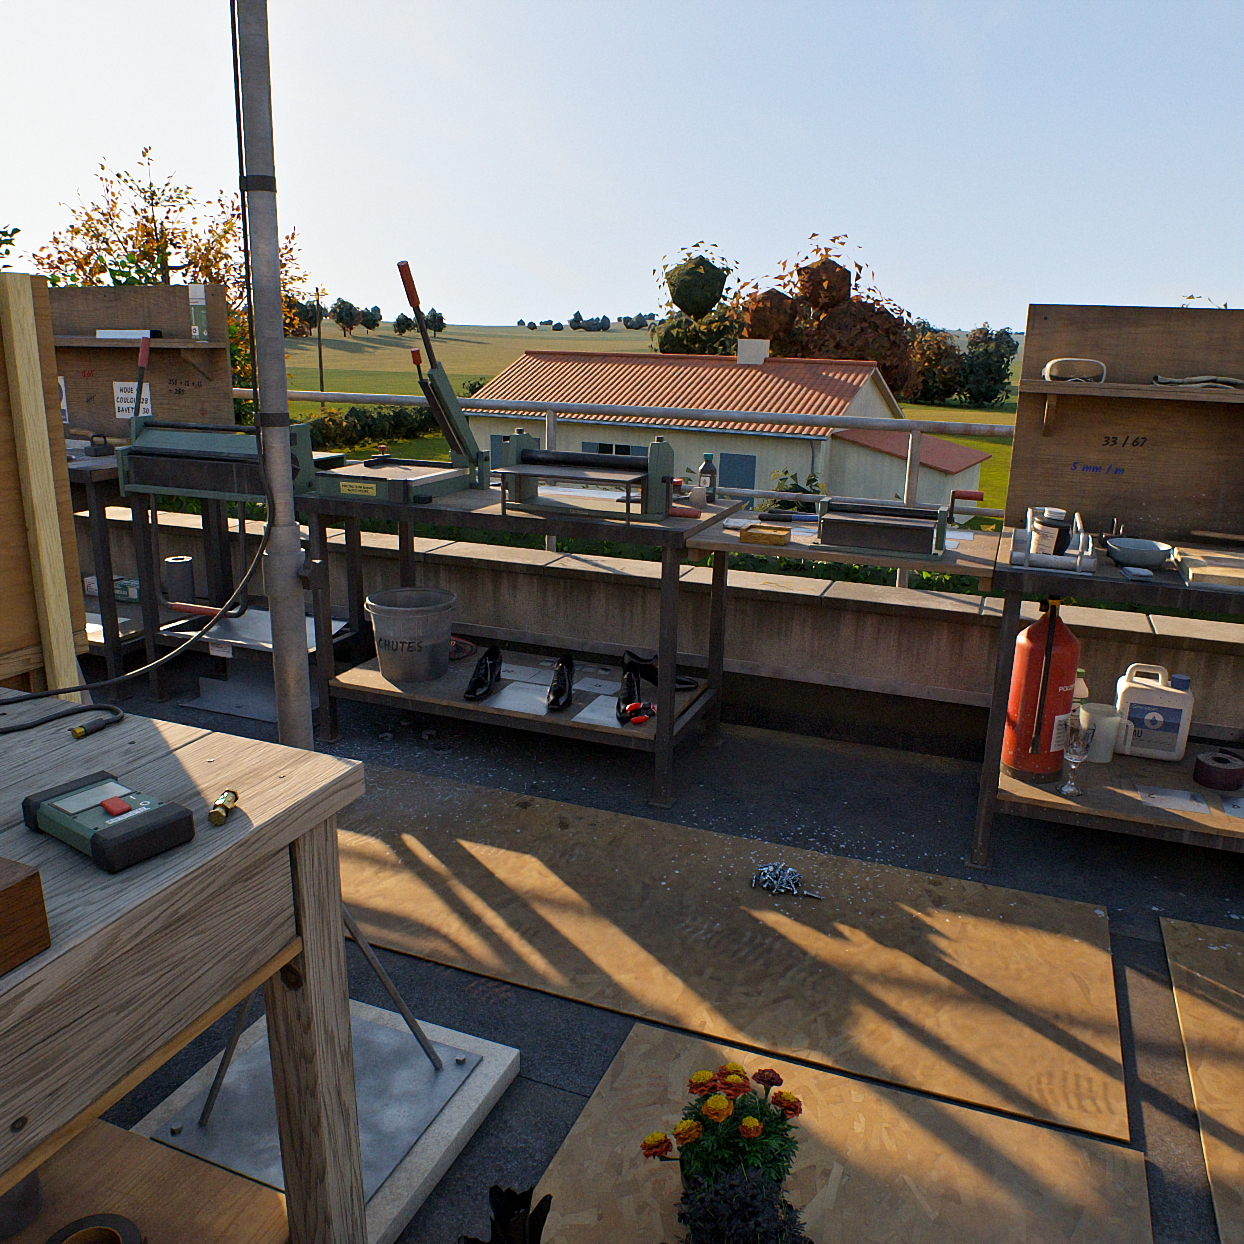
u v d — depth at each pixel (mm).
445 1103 1731
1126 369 2810
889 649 3376
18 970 763
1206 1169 1674
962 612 3245
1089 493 2925
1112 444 2870
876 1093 1839
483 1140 1724
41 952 787
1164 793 2610
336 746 3360
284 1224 1286
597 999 2092
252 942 1037
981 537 2851
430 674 3345
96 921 832
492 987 2139
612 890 2509
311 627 3781
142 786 1081
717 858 2675
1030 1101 1820
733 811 2963
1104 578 2381
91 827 922
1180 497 2838
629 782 3142
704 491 3085
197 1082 1767
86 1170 1356
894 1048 1959
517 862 2632
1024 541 2793
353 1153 1258
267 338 1381
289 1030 1164
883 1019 2044
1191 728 3078
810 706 3522
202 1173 1361
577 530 2833
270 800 1058
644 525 2797
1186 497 2833
